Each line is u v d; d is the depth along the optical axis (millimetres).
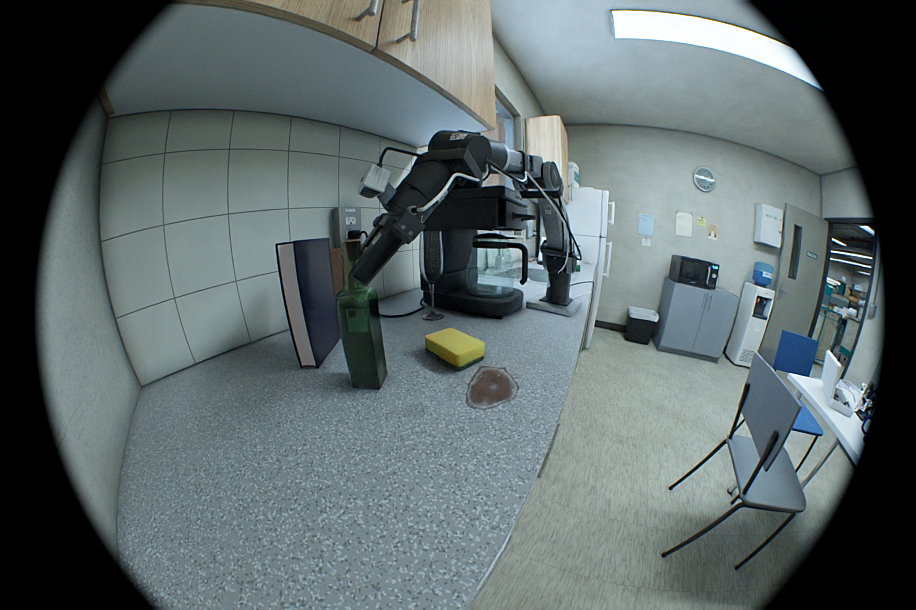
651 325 2204
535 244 2296
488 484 181
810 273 771
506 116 1506
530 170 394
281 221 442
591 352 2227
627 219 2298
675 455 902
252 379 302
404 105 434
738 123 824
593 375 1834
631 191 2162
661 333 2107
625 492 796
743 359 1501
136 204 143
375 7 149
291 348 419
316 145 454
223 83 159
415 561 111
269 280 448
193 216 262
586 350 2274
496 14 740
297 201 463
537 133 1547
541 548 631
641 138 1852
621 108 1585
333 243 581
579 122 2154
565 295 658
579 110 1872
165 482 86
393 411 276
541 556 597
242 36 92
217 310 347
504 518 147
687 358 1908
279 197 421
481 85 480
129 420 114
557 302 662
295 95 292
